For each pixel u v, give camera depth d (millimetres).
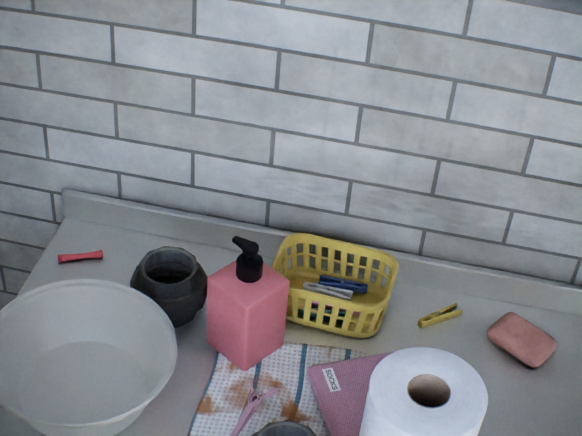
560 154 1250
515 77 1192
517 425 1232
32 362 1250
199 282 1318
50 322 1262
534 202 1308
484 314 1390
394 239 1401
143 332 1255
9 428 1167
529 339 1321
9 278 1633
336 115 1285
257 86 1281
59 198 1487
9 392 1175
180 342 1305
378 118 1274
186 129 1351
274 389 1237
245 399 1235
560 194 1290
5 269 1620
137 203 1450
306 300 1304
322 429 1206
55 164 1443
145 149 1389
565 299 1386
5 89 1370
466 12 1150
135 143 1386
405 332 1351
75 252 1428
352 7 1178
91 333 1285
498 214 1334
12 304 1223
